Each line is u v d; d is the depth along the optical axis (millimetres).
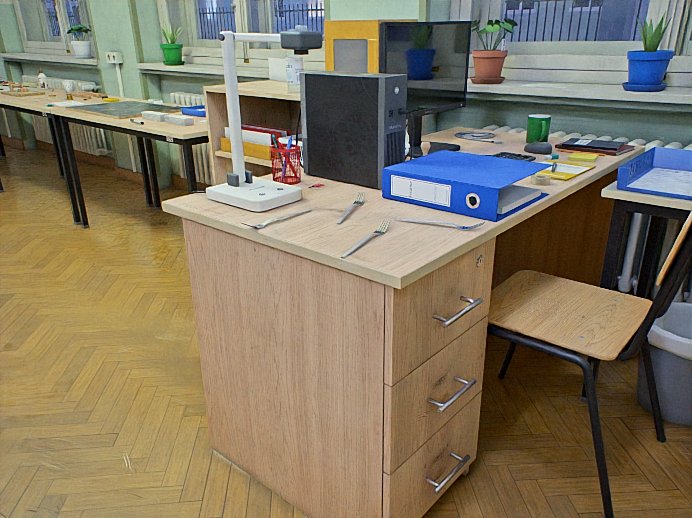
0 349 2254
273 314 1306
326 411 1282
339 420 1260
